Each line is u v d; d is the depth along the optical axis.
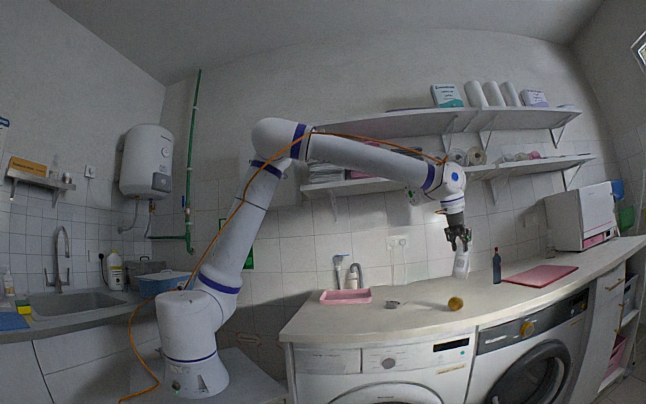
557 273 0.499
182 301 0.498
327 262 1.219
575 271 0.443
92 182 1.103
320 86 1.410
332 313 0.775
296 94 1.441
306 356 0.631
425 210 1.134
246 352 1.233
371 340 0.553
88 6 0.741
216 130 1.552
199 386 0.452
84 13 0.773
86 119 1.046
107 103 1.204
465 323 0.490
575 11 0.525
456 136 1.146
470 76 1.166
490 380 0.449
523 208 0.967
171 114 1.717
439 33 1.264
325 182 1.043
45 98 0.728
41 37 0.582
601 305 0.304
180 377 0.436
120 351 0.627
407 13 1.190
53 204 0.812
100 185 1.164
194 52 1.473
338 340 0.575
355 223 1.219
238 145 1.481
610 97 0.610
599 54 0.562
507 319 0.485
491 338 0.488
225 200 1.436
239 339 1.258
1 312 0.276
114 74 1.232
